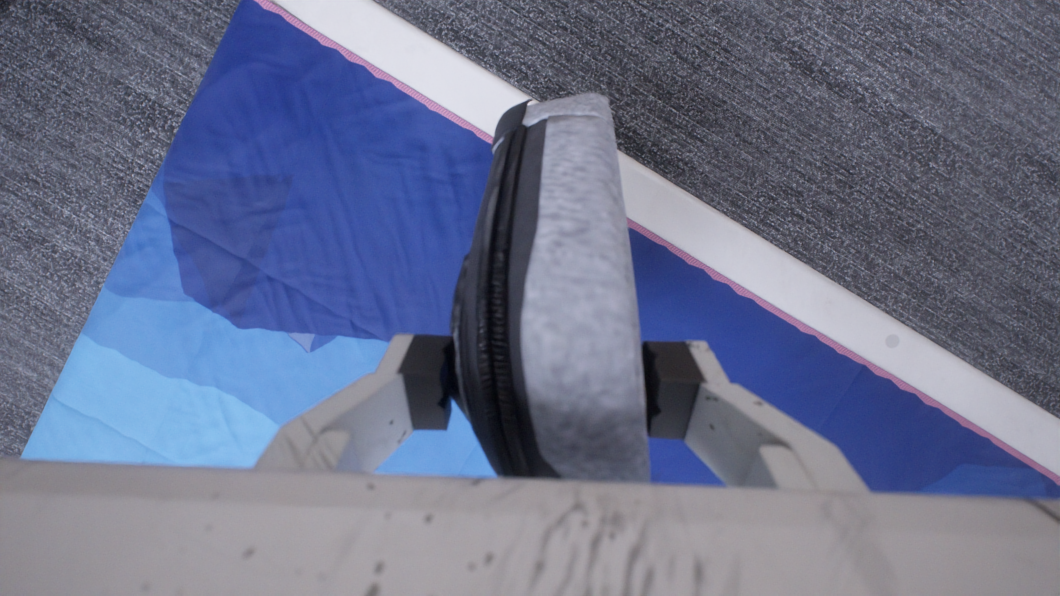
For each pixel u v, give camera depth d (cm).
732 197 95.1
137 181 96.9
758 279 23.9
